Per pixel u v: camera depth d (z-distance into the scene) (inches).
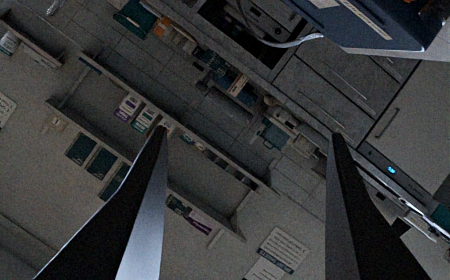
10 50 120.89
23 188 131.27
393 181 119.55
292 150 139.74
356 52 51.14
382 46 24.25
